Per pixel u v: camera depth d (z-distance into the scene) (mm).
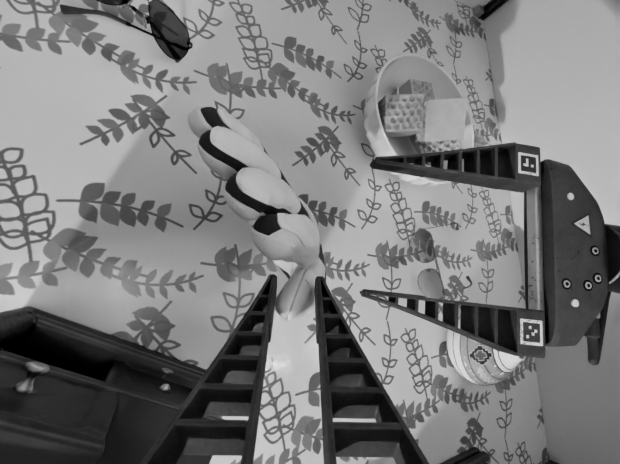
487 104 759
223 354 138
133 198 381
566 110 645
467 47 754
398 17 653
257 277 439
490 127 752
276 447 419
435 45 697
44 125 351
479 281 656
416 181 515
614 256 235
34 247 332
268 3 510
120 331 357
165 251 389
